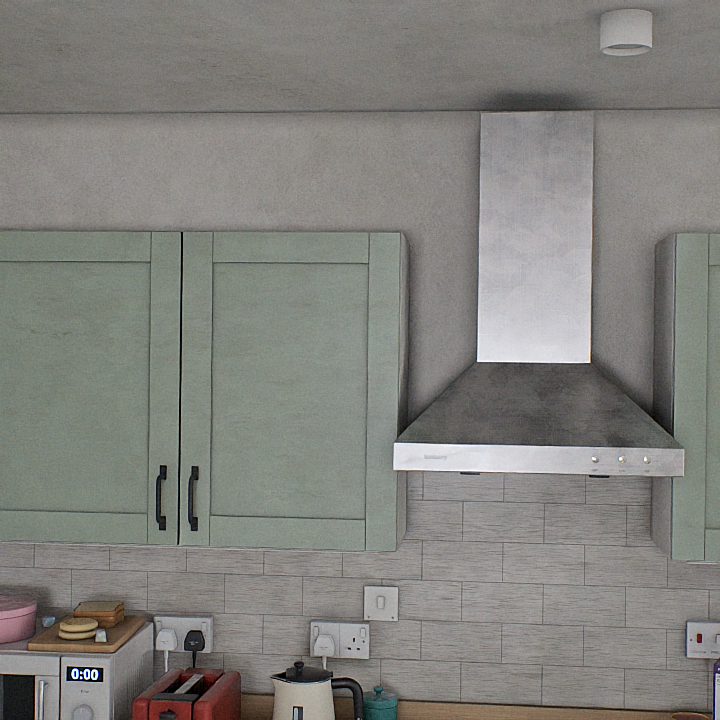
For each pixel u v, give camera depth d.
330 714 2.738
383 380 2.730
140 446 2.795
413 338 3.048
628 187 2.993
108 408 2.802
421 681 3.044
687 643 2.958
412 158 3.046
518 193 2.776
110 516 2.795
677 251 2.664
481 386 2.708
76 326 2.809
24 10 2.171
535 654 3.015
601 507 2.997
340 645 3.029
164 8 2.146
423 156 3.044
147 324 2.792
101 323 2.803
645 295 2.990
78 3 2.122
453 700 3.036
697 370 2.661
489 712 3.013
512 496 3.019
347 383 2.746
